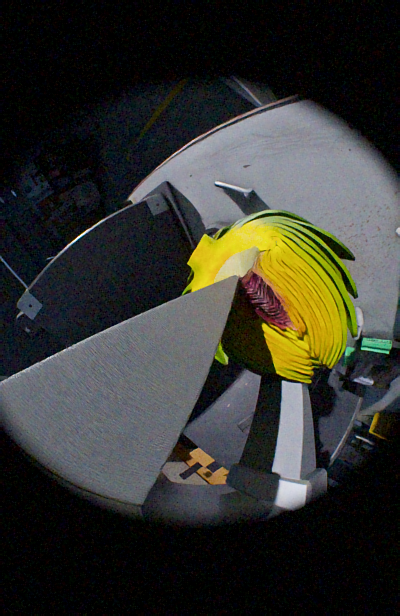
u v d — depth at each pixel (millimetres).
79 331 153
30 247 1117
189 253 260
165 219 190
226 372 272
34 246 1286
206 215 168
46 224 1984
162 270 231
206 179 114
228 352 68
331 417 98
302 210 77
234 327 67
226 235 73
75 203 1631
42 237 1808
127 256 176
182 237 232
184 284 281
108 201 2104
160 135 422
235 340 66
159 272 228
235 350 65
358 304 80
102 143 568
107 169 1088
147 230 179
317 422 108
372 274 52
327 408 118
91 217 2574
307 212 75
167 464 178
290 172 55
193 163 99
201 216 175
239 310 65
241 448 130
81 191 1410
